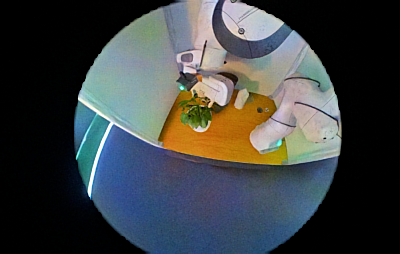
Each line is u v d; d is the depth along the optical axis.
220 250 0.522
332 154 0.115
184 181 0.993
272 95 0.575
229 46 0.075
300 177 0.868
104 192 0.766
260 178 0.964
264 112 0.532
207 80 0.213
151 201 0.843
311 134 0.114
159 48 0.274
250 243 0.533
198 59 0.153
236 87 0.624
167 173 1.035
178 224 0.720
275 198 0.805
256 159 0.399
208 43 0.121
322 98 0.084
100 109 0.119
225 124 0.494
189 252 0.504
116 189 0.844
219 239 0.615
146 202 0.827
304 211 0.580
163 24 0.207
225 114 0.525
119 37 0.092
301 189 0.775
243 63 0.426
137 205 0.785
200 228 0.703
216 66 0.170
